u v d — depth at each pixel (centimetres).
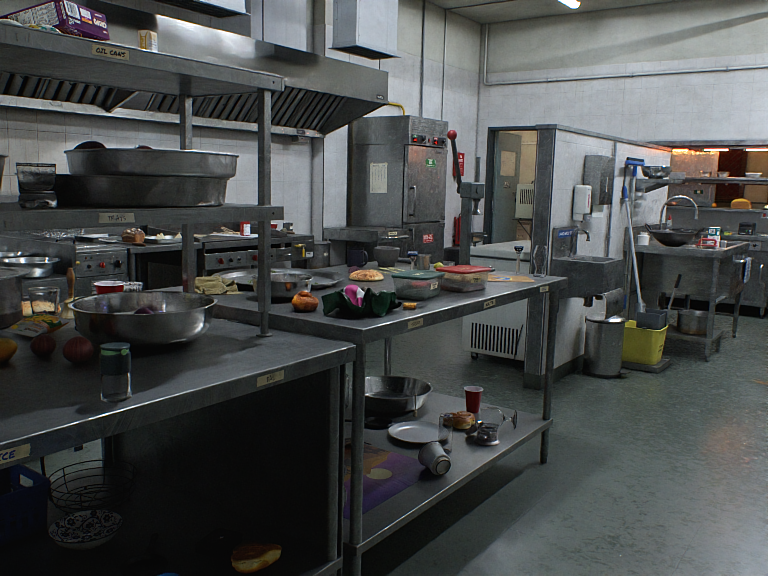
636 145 579.2
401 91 820.5
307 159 702.1
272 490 224.4
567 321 493.4
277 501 223.6
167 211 172.4
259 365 176.0
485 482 319.0
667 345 610.0
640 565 251.9
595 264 439.9
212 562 205.4
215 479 239.9
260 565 197.1
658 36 828.6
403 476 268.8
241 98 577.6
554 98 908.2
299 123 653.4
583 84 885.0
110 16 412.7
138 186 168.3
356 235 683.0
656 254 613.1
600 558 255.9
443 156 761.0
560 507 296.0
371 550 257.5
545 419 339.0
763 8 764.8
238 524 228.4
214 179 182.8
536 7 858.9
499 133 977.3
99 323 180.1
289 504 220.7
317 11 683.2
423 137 724.6
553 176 445.0
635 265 561.0
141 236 482.2
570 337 501.8
